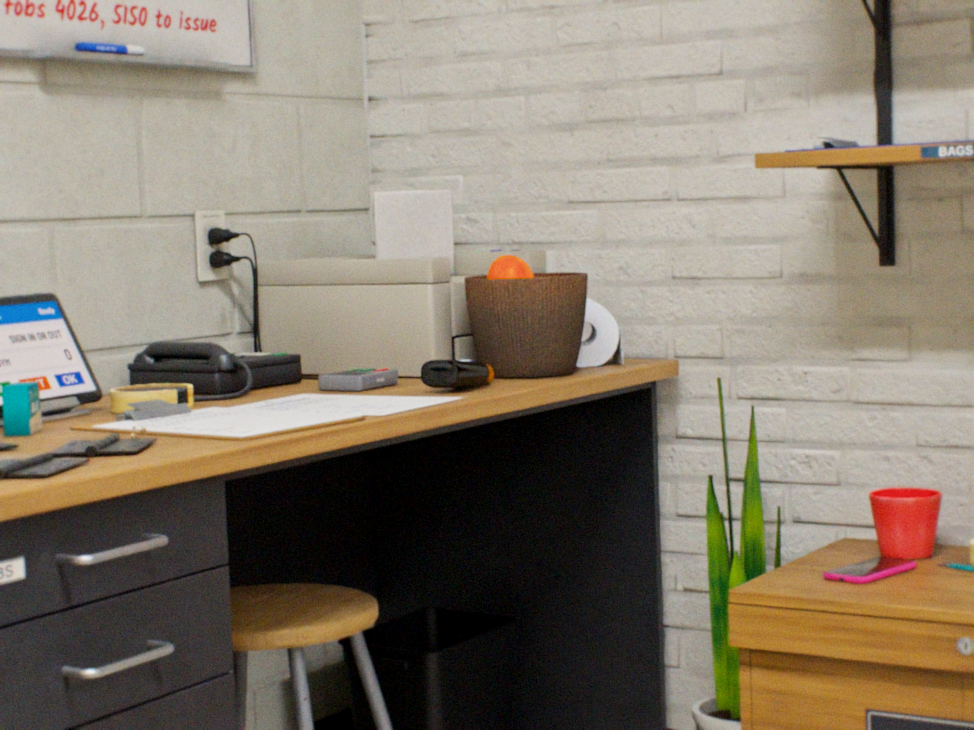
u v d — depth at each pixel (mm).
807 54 2911
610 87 3111
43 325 2542
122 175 2851
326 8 3283
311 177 3251
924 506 2719
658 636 3096
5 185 2649
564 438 3161
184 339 2981
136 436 2216
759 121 2968
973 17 2763
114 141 2835
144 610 2006
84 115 2780
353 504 3353
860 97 2866
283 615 2526
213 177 3031
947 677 2434
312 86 3252
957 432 2830
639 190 3092
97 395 2561
